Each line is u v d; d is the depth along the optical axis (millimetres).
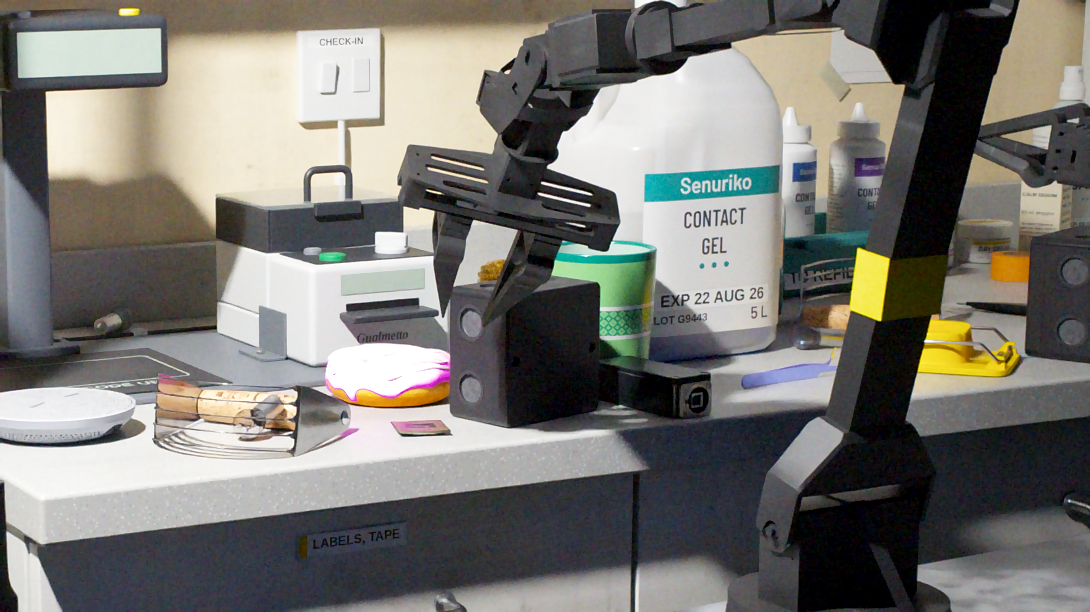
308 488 1700
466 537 1791
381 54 2362
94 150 2255
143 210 2285
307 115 2328
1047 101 2714
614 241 1993
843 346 1374
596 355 1855
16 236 2056
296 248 2083
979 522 1992
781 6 1346
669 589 1875
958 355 2003
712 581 1891
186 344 2131
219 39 2288
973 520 1989
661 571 1869
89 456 1730
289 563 1732
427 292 2048
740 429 1846
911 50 1301
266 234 2070
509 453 1764
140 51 1913
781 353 2093
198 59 2283
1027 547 1845
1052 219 2509
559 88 1595
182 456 1727
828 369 1992
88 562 1666
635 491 1853
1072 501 2019
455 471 1748
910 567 1430
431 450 1740
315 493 1703
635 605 1867
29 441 1763
